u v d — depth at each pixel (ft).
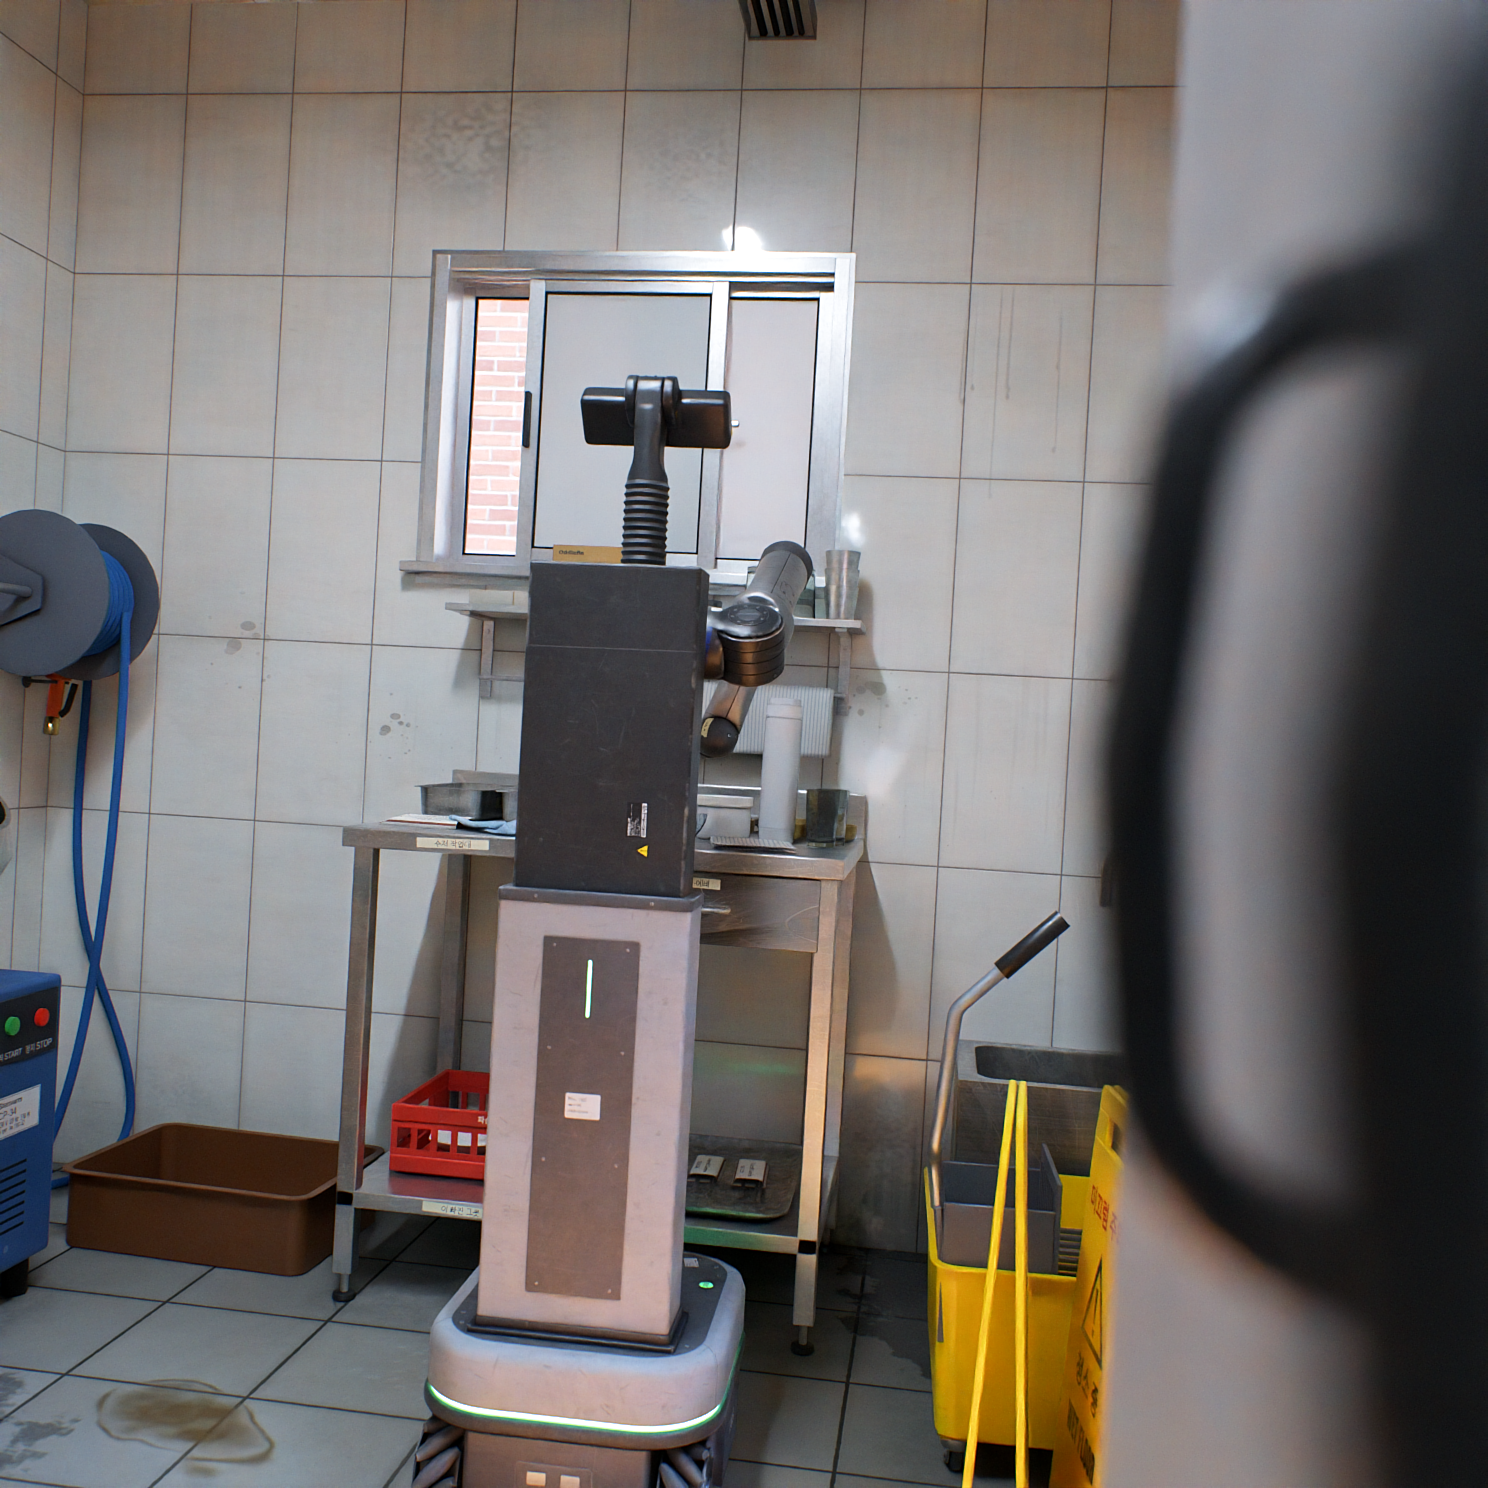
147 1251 9.097
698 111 10.178
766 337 10.326
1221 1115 1.002
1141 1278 1.313
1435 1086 0.197
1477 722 0.196
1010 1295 6.812
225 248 10.668
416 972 10.464
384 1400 7.394
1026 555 9.864
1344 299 0.490
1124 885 0.501
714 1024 10.162
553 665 6.358
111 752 10.794
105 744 10.800
